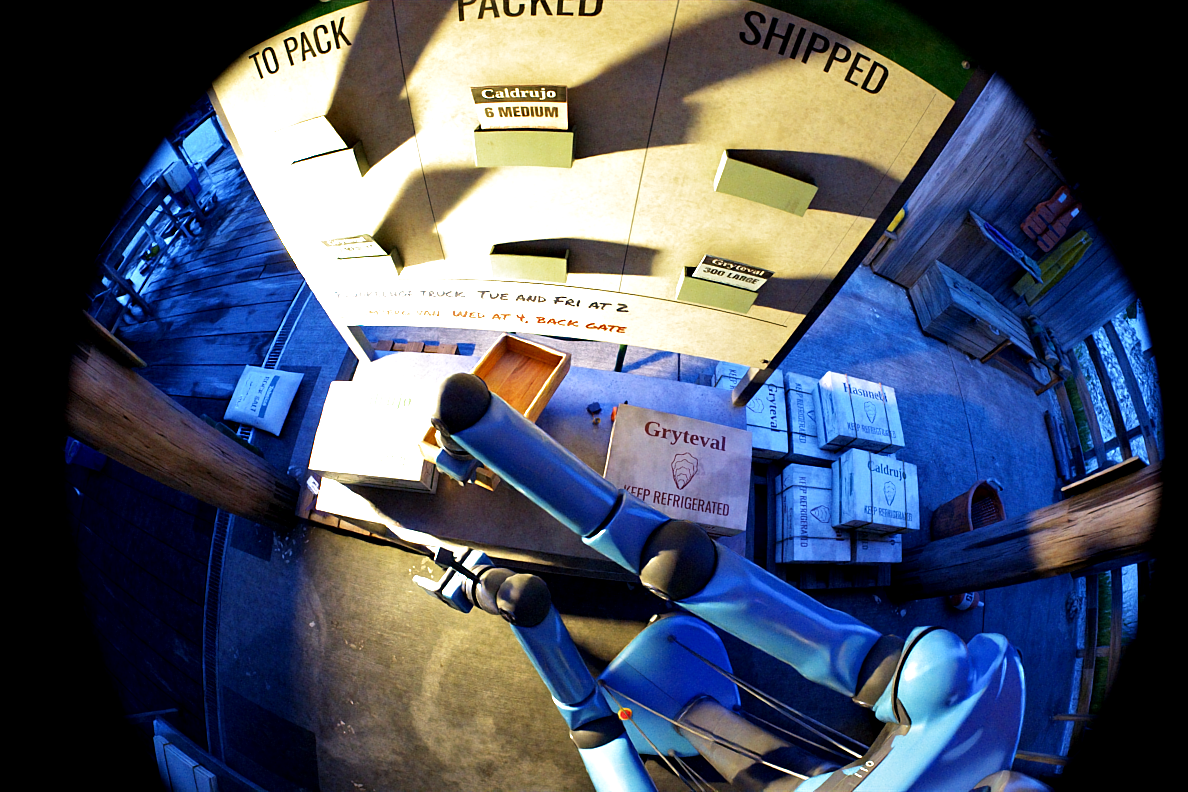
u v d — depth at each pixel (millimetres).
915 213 1865
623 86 301
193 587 1347
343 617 1477
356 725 1322
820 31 184
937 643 345
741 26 205
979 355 2330
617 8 204
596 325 744
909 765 274
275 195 386
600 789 517
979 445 2137
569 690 598
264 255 2063
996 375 2427
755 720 1516
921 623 1709
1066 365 1960
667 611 1503
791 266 532
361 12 161
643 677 1306
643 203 469
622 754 566
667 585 478
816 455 1603
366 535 1528
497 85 297
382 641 1473
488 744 1389
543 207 486
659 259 568
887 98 230
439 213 489
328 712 1315
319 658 1395
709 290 588
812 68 231
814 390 1670
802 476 1567
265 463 1362
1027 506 2055
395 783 1253
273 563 1491
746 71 258
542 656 564
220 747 1079
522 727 1433
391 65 243
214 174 2558
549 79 293
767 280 572
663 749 1222
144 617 1184
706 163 392
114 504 1330
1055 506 812
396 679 1429
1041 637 1721
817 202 408
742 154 368
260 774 1090
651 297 654
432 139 362
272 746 1175
